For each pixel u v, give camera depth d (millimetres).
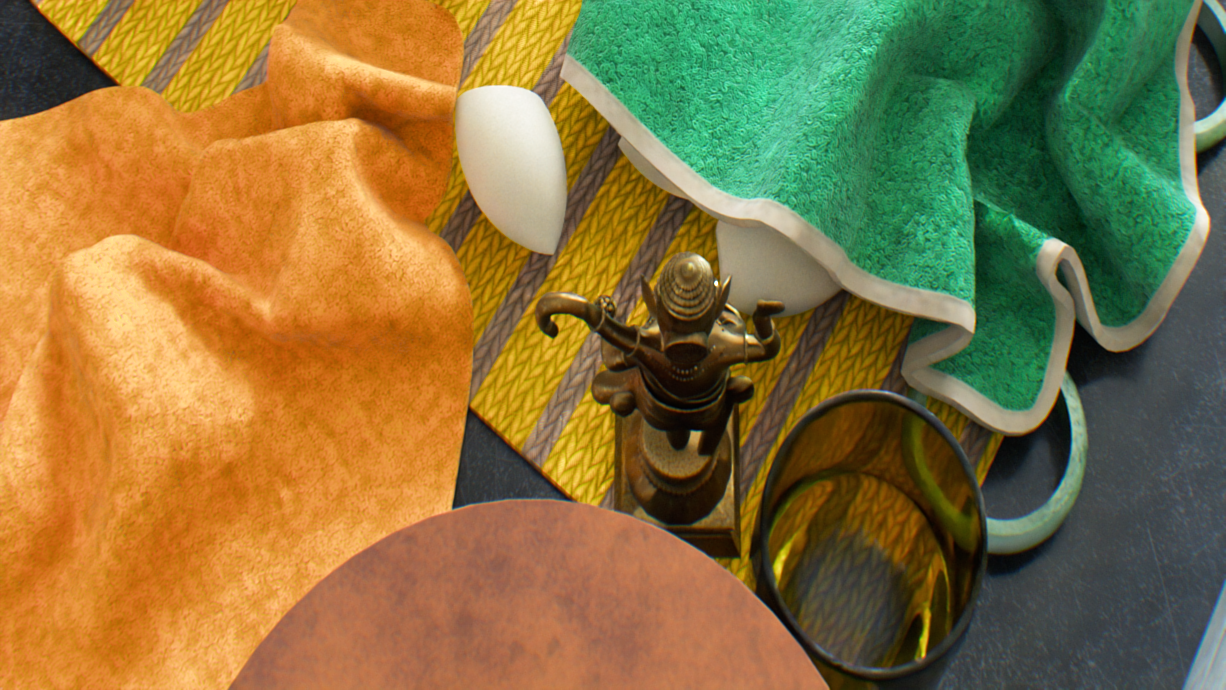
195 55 700
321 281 624
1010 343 630
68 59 703
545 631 429
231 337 635
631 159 663
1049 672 599
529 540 439
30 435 599
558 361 644
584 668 425
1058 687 597
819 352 647
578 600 433
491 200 641
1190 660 601
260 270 642
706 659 426
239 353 633
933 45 649
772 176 610
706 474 594
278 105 659
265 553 612
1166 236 624
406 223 649
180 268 626
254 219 646
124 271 618
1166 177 654
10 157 680
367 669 424
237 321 635
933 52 651
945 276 608
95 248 615
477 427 637
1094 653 602
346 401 637
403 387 639
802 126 613
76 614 586
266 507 619
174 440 599
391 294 628
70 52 705
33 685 586
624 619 431
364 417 635
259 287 639
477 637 428
